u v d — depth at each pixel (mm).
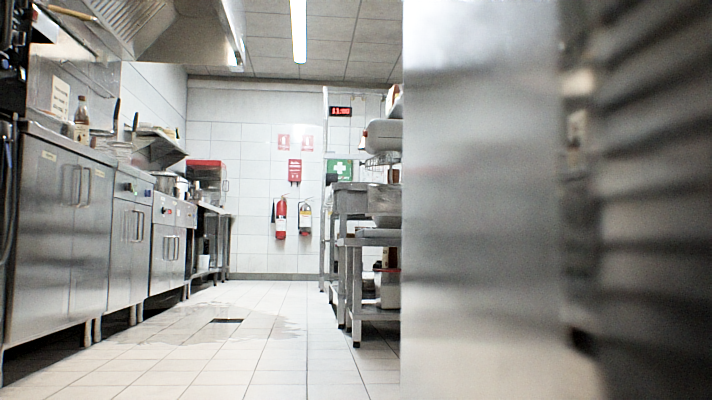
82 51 3709
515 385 395
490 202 459
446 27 625
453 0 596
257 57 6255
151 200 3091
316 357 2219
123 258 2649
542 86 362
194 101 6896
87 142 2273
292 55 6169
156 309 3702
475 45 512
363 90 5713
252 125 6939
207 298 4494
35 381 1766
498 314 433
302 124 7007
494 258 446
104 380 1794
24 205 1712
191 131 6857
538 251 361
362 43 5764
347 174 6905
